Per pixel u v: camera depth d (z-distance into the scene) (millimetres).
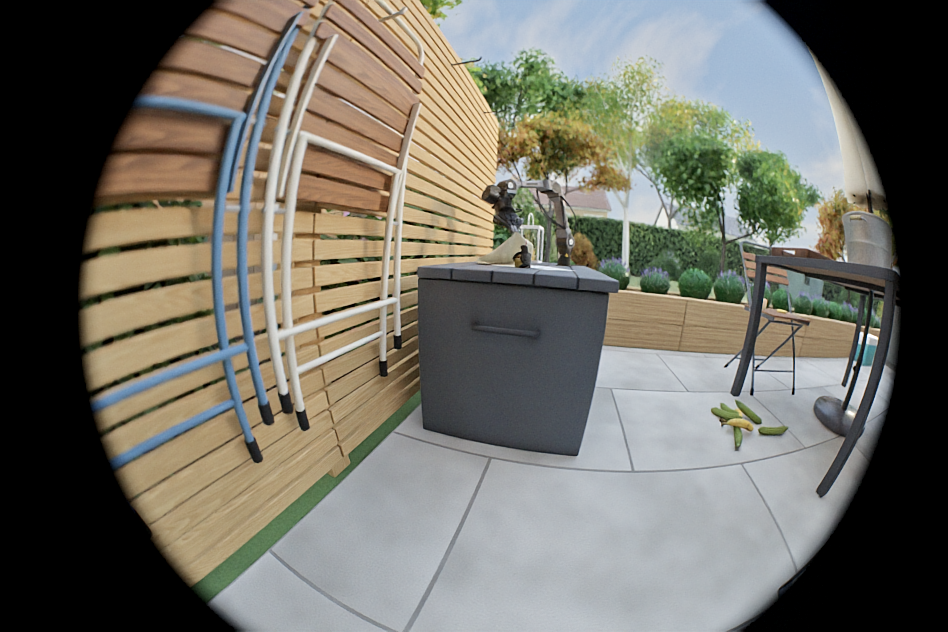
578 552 410
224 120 211
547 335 718
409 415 963
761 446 583
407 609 258
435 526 489
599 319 675
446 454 766
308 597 211
